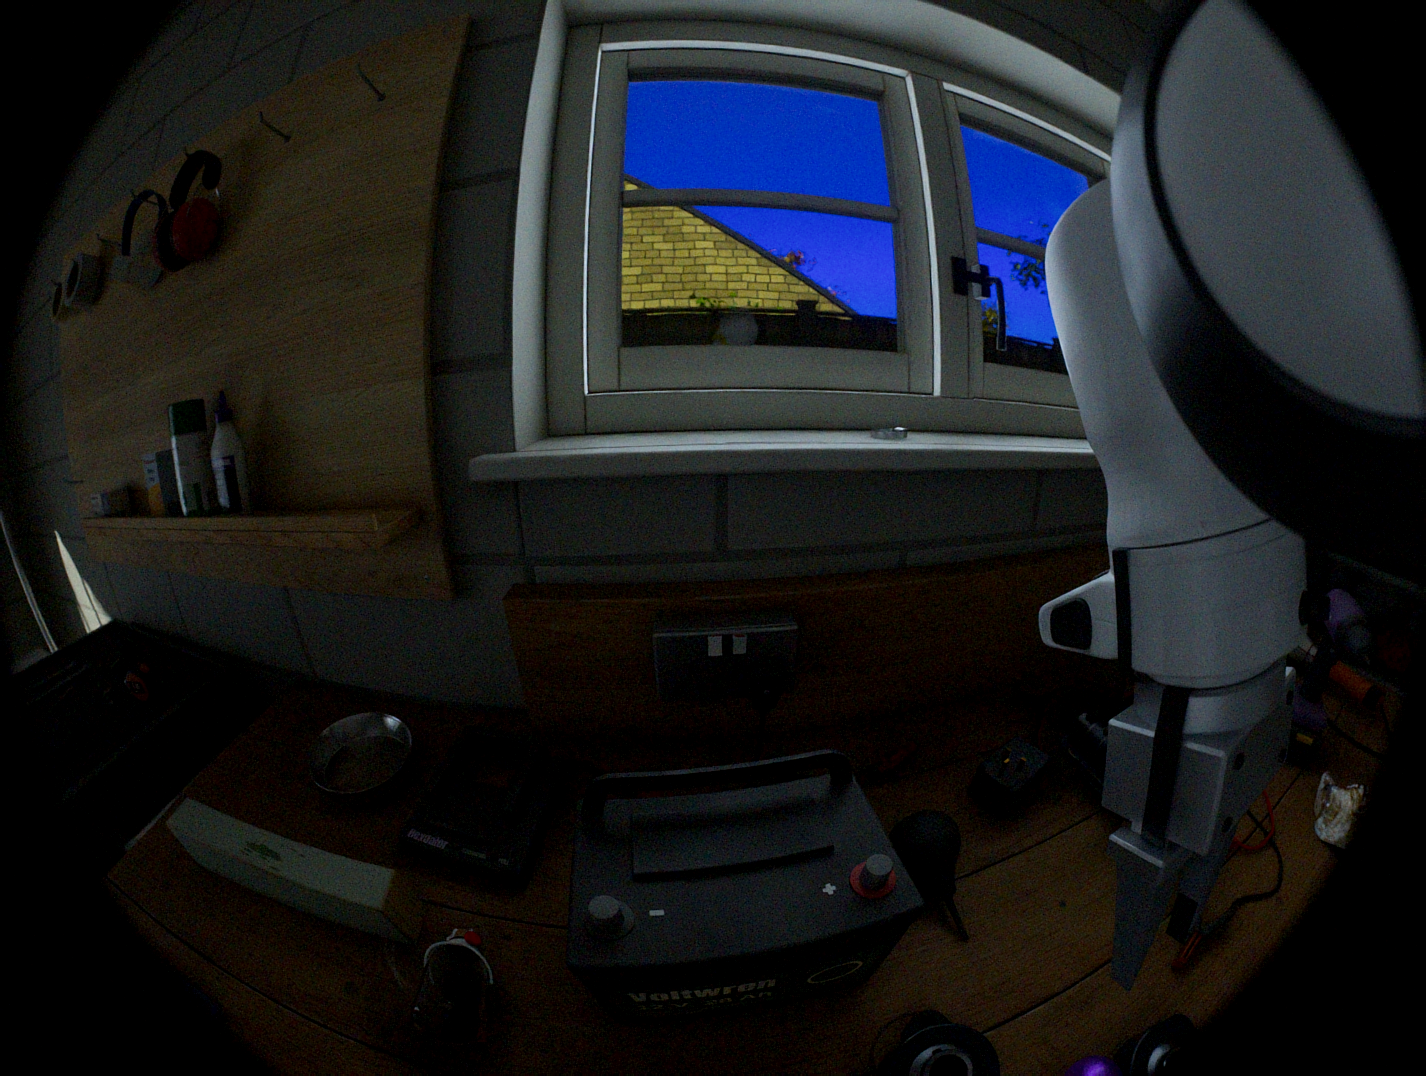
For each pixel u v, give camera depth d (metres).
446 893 0.262
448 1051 0.118
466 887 0.275
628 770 0.466
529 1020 0.163
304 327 0.392
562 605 0.468
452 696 0.543
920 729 0.507
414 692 0.538
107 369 0.324
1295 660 0.338
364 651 0.518
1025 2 0.342
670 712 0.510
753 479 0.504
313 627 0.504
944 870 0.265
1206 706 0.079
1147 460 0.104
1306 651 0.298
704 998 0.165
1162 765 0.088
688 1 0.419
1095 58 0.367
